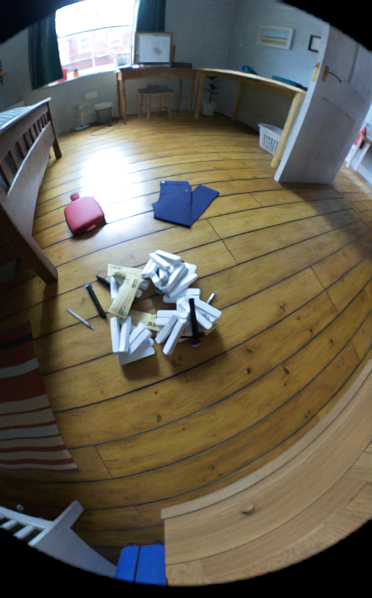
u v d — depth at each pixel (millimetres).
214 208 959
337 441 315
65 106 1375
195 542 138
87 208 846
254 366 611
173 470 425
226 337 656
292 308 725
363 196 1534
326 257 889
